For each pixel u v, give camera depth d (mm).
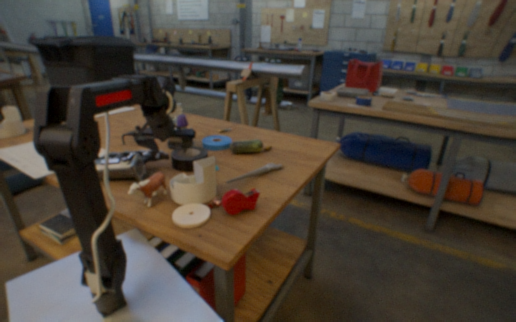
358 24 5008
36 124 453
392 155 2478
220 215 826
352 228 2098
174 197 878
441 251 1882
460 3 4202
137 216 817
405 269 1741
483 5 4113
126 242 813
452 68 4411
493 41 4178
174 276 706
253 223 795
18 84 2935
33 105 5163
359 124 4390
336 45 5320
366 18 4909
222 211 844
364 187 2237
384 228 2104
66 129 452
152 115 709
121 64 2654
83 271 589
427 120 1792
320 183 1402
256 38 6063
